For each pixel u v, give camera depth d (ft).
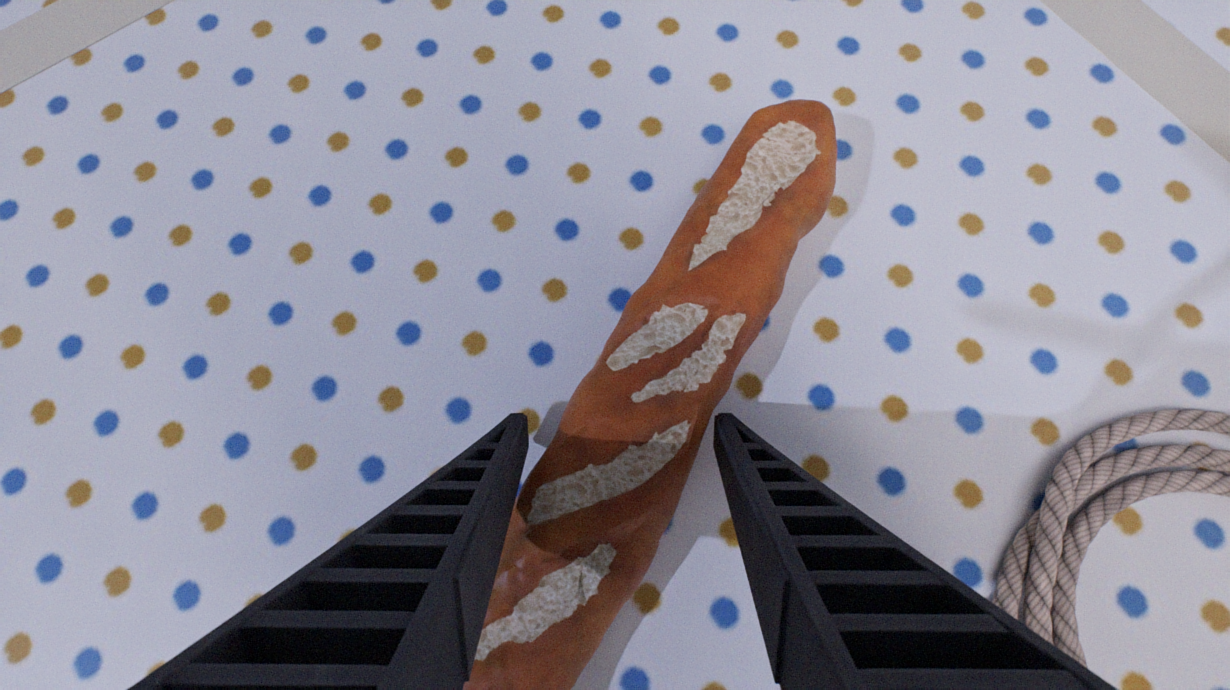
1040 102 0.719
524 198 0.708
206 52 0.782
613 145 0.723
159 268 0.700
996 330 0.645
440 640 0.320
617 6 0.779
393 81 0.760
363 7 0.793
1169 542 0.581
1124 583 0.573
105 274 0.700
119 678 0.581
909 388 0.631
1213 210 0.673
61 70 0.783
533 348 0.657
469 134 0.735
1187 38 0.735
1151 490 0.575
